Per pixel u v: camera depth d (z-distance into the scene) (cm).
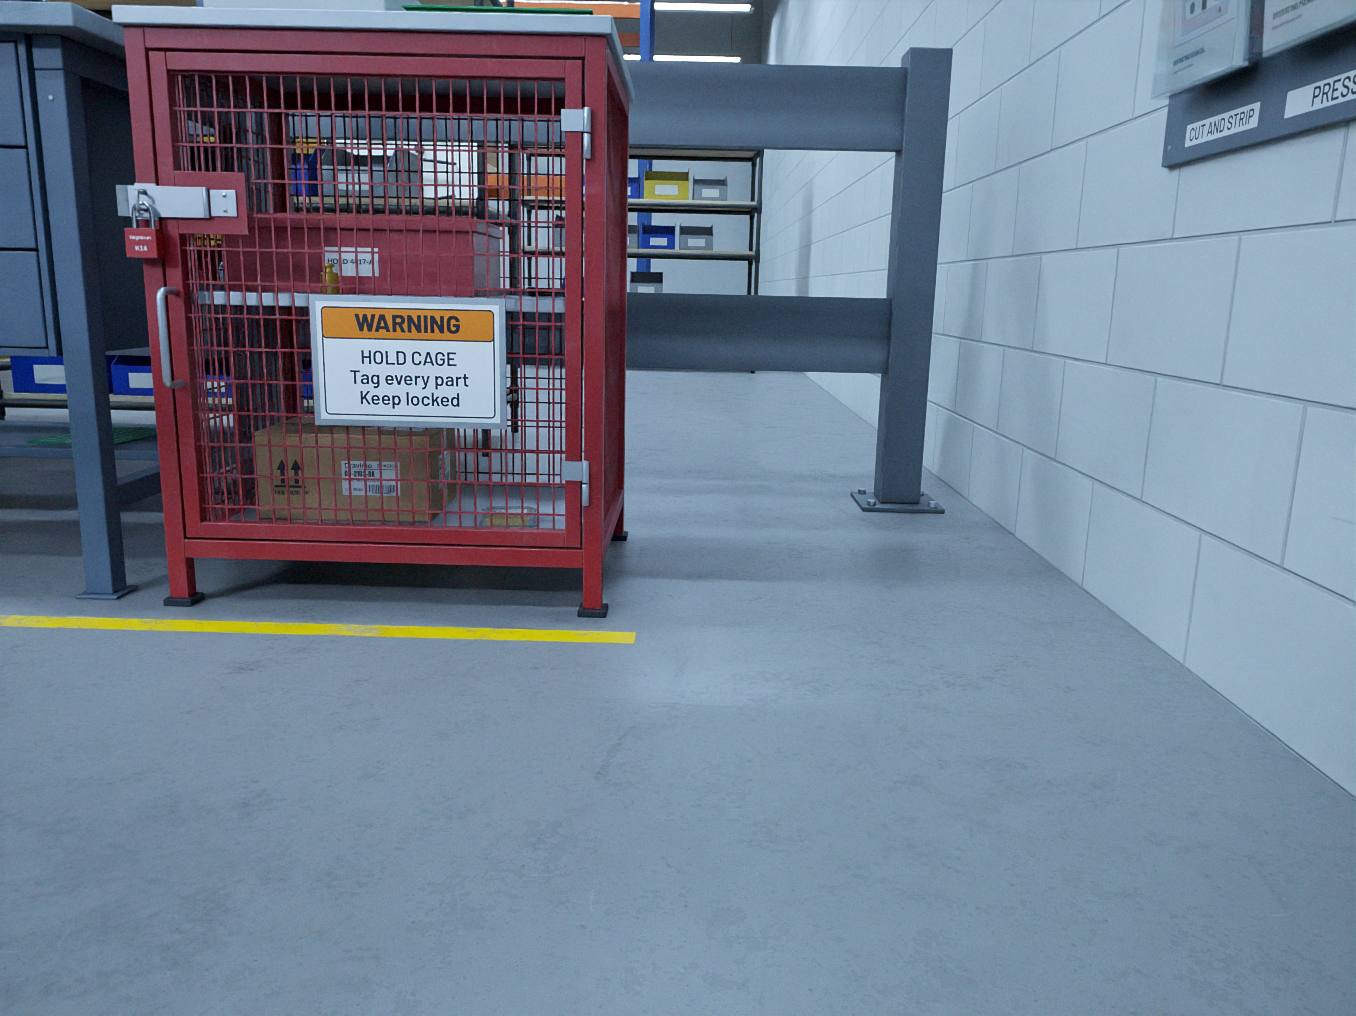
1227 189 141.8
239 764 114.0
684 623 165.6
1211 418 144.5
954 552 215.4
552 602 174.9
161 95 152.3
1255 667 131.8
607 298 178.6
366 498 165.8
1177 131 154.4
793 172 784.6
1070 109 202.6
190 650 148.4
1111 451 178.6
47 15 148.4
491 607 171.5
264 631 157.0
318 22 149.0
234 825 101.3
